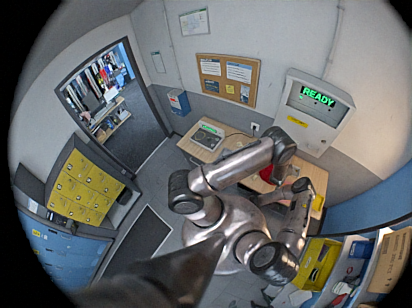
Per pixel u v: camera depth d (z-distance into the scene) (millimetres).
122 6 378
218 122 1487
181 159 2287
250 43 645
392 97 234
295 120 722
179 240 1473
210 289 1011
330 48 387
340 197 1137
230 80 951
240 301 861
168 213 1715
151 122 2972
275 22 455
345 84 468
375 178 619
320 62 490
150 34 889
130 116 3268
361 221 639
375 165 573
